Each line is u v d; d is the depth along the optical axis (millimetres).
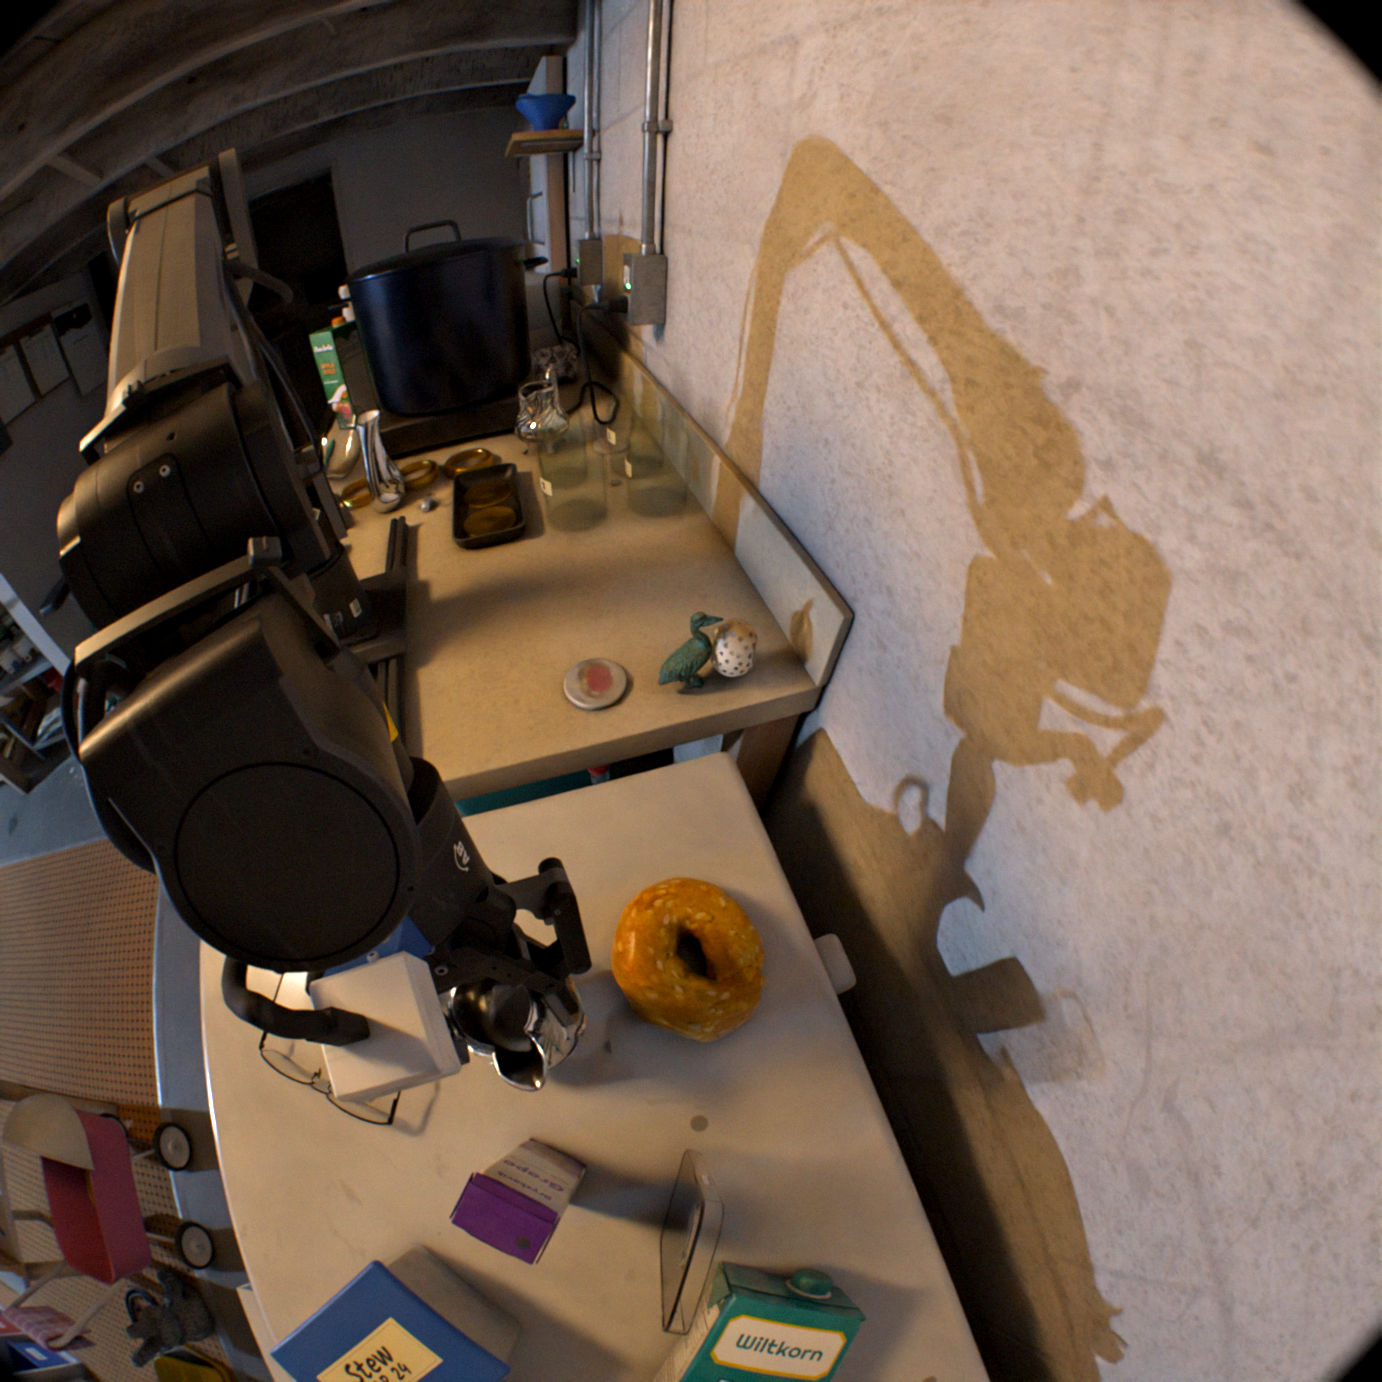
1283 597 100
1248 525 107
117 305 81
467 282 534
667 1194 250
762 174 291
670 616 515
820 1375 128
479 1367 118
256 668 69
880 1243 221
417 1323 131
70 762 1237
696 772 447
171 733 62
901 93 142
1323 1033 71
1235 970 125
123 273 80
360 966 119
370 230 1329
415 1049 106
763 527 489
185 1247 395
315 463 324
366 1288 139
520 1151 230
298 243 1968
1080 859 224
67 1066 599
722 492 562
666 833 412
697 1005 301
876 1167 258
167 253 87
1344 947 72
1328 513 72
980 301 187
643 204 469
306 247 2021
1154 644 164
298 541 114
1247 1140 90
